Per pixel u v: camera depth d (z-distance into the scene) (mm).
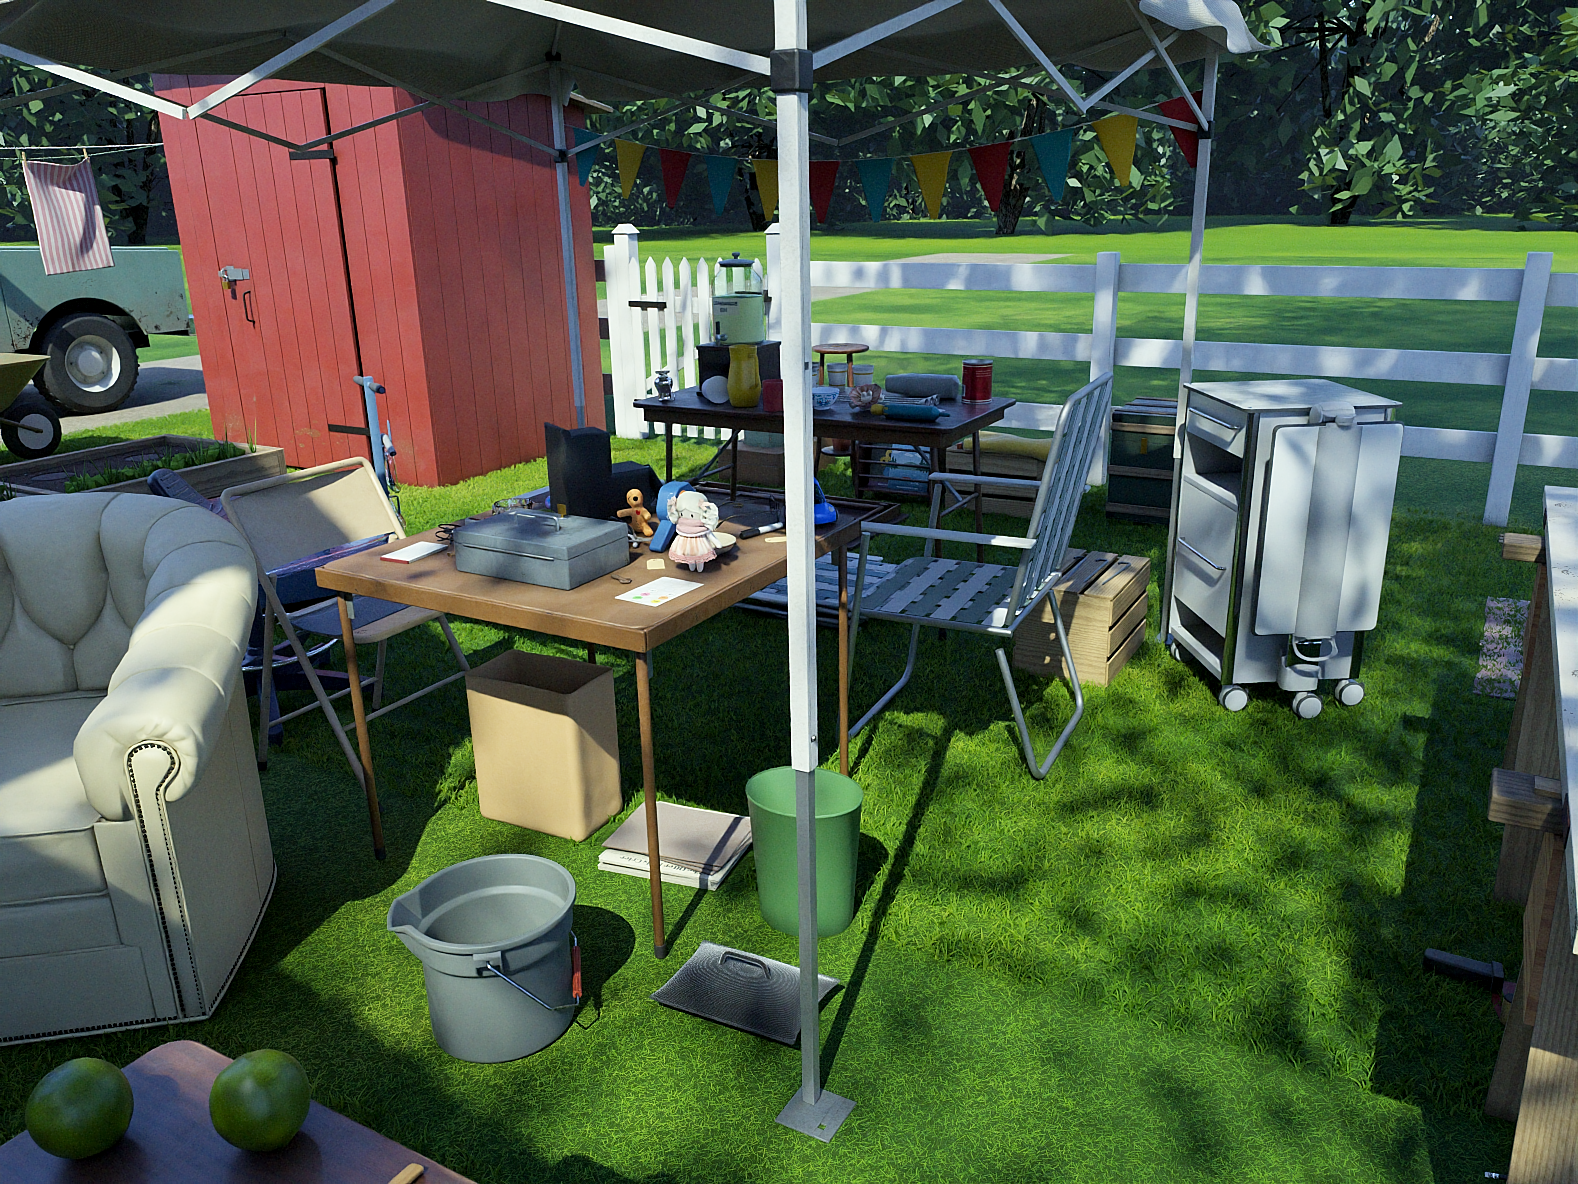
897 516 5491
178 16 3097
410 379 6113
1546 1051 1483
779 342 4458
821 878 2392
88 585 2562
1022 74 3694
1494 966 2248
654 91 4334
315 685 2942
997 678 3690
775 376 4470
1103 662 3603
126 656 2233
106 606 2598
